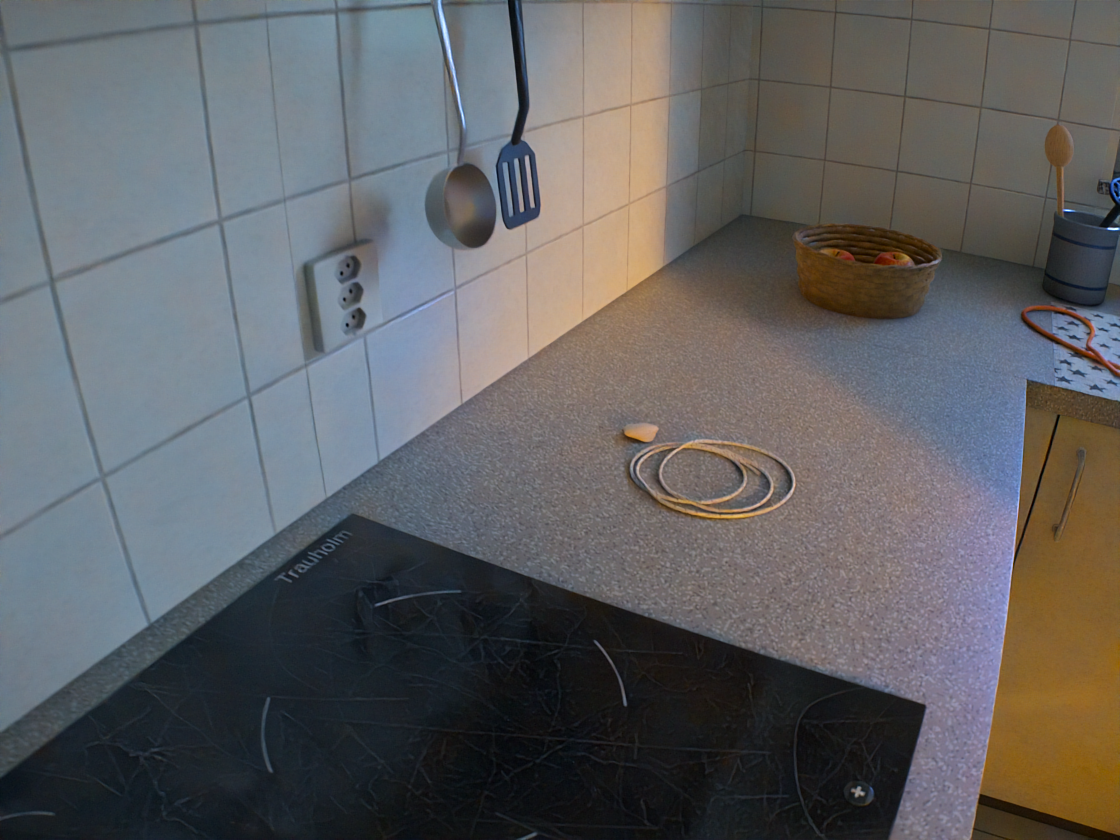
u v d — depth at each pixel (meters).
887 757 0.516
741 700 0.571
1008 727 1.295
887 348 1.132
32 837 0.453
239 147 0.618
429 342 0.903
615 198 1.219
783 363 1.085
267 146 0.642
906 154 1.550
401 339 0.859
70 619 0.574
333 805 0.493
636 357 1.103
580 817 0.488
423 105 0.797
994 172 1.475
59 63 0.469
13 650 0.533
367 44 0.707
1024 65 1.361
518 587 0.686
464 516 0.785
